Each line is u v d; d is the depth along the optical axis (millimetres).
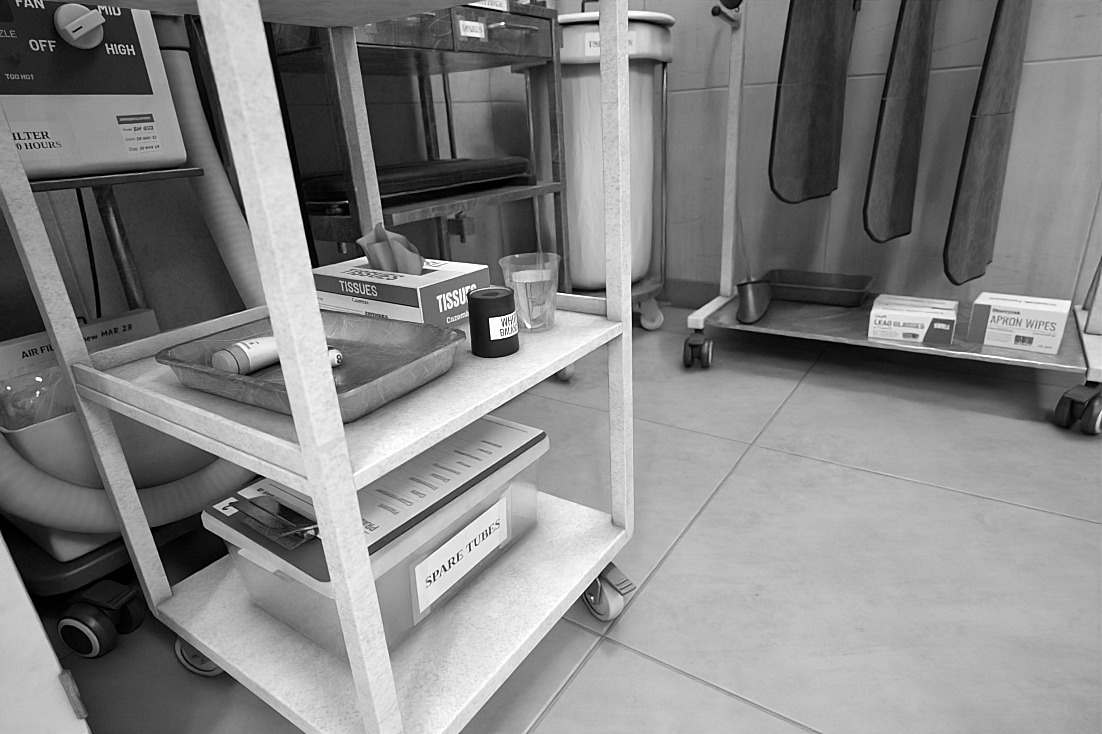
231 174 1320
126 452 842
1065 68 1462
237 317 778
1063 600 842
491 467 734
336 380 561
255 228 361
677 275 2188
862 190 1781
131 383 567
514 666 651
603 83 640
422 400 545
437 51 1115
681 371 1670
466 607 709
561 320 742
